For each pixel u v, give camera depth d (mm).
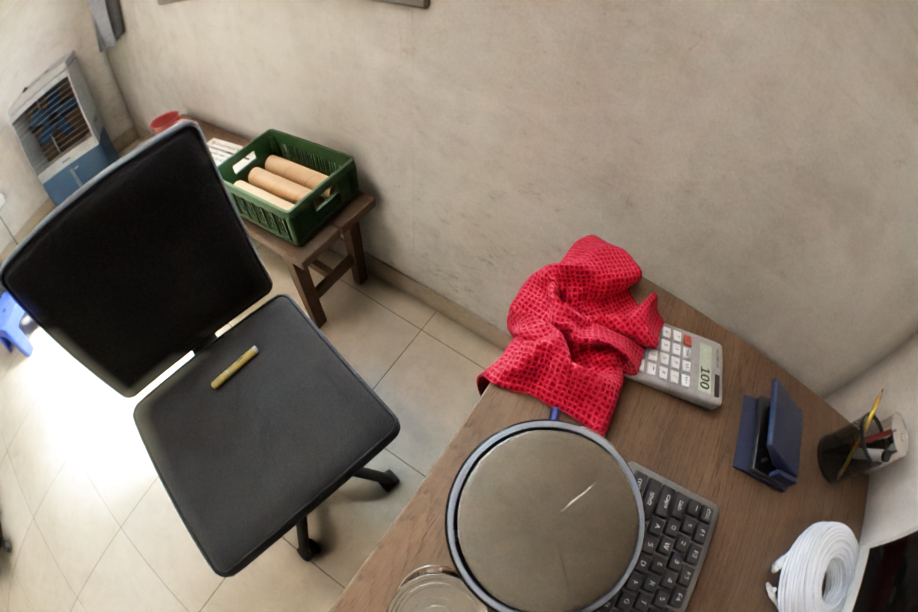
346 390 733
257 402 710
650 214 655
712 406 440
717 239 601
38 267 376
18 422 976
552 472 231
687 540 345
